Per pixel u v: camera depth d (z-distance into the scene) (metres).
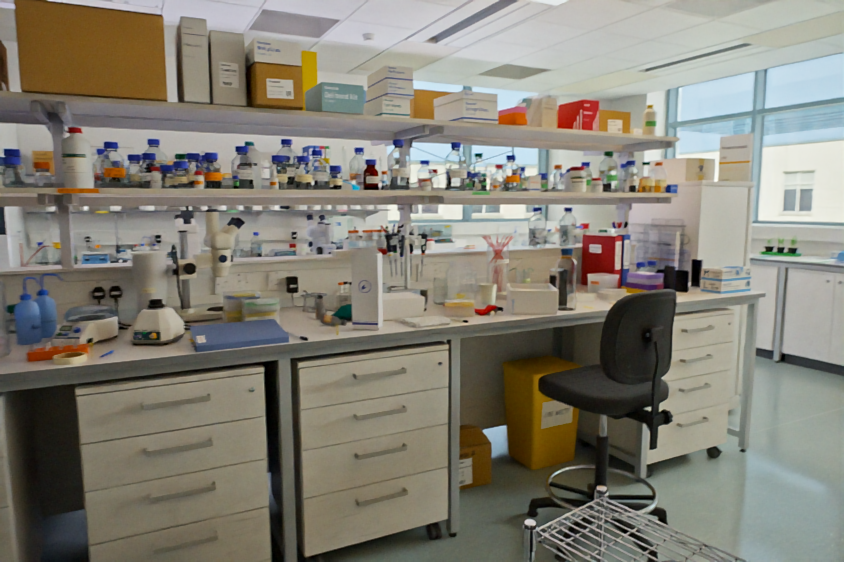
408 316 2.466
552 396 2.389
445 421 2.392
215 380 1.968
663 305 2.233
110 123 2.406
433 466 2.390
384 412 2.223
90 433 1.816
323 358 2.151
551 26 4.489
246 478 2.051
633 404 2.237
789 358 5.166
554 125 3.101
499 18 4.309
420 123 2.653
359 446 2.232
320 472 2.173
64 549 2.384
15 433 1.891
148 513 1.918
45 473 2.387
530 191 2.970
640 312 2.178
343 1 3.925
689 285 3.473
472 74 6.131
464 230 6.851
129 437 1.871
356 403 2.207
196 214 5.288
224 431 2.000
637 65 5.742
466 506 2.730
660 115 7.314
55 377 1.756
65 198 2.100
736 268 3.164
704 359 3.009
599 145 3.566
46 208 4.760
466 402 3.269
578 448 3.378
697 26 4.484
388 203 2.993
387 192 2.608
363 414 2.225
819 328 4.862
